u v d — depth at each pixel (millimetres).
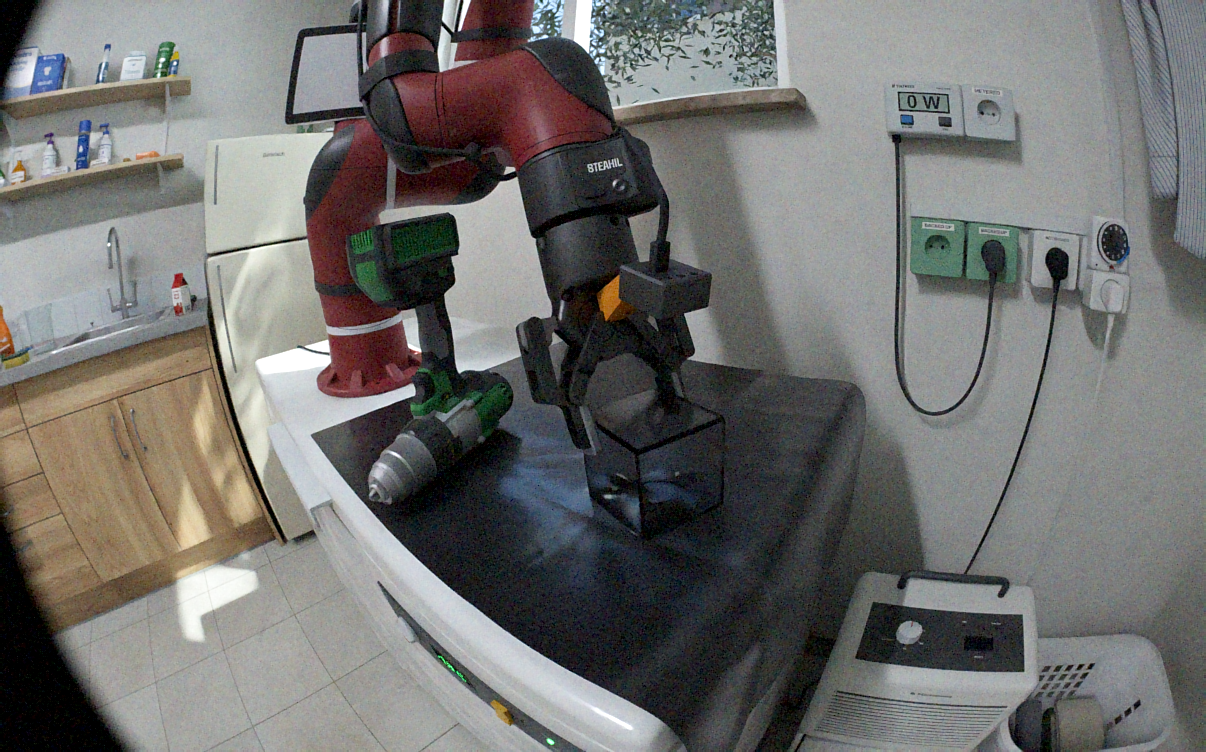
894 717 393
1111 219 430
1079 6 411
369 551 262
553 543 279
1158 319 452
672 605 226
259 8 930
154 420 554
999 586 503
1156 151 332
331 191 423
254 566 789
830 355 762
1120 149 436
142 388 522
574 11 983
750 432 461
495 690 221
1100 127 457
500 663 177
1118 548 506
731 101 693
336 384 504
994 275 552
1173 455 441
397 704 571
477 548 265
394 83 276
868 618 509
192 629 385
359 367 518
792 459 396
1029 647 359
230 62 906
